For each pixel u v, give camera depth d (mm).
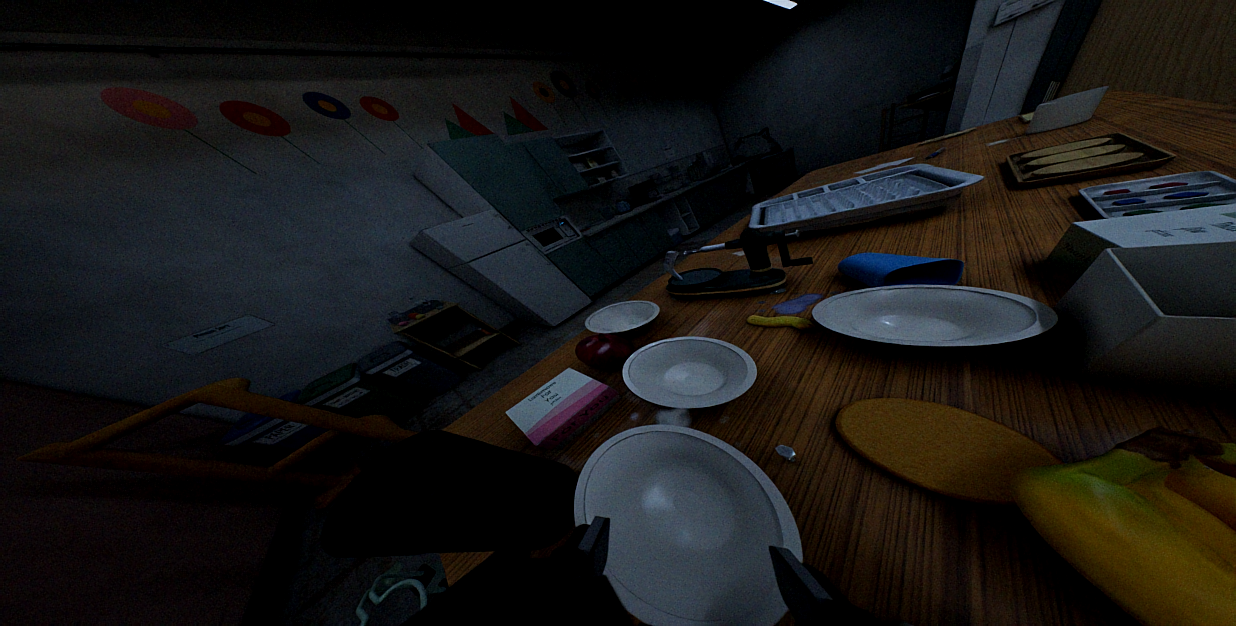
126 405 1385
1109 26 1065
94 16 1246
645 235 2972
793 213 640
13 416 1071
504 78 2336
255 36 1537
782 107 4094
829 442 192
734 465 171
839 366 246
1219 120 410
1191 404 147
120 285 1341
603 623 62
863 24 3119
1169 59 1068
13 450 964
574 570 84
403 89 1918
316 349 1833
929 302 248
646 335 416
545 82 2575
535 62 2486
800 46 3481
